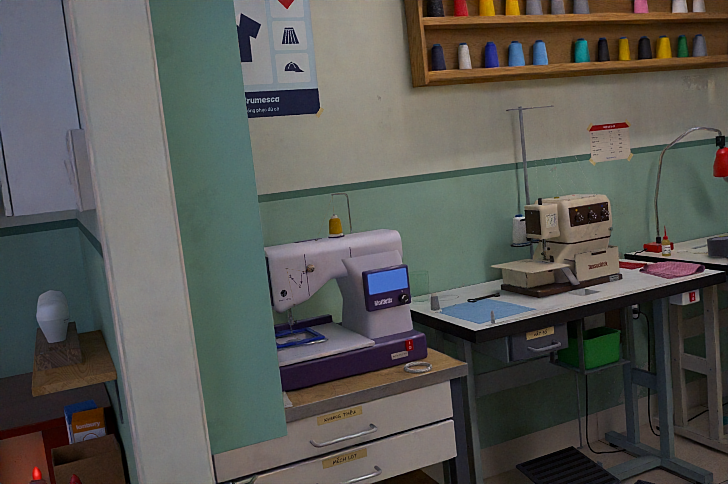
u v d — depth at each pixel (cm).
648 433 293.7
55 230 203.7
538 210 234.4
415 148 249.7
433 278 255.9
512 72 253.2
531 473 246.8
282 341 198.2
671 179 300.8
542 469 248.8
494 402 270.3
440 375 184.6
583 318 224.4
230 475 163.8
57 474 133.9
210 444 112.1
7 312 199.8
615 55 283.0
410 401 182.1
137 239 100.8
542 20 257.2
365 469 178.0
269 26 225.5
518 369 252.0
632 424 273.2
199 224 109.3
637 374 267.5
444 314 219.8
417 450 183.9
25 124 112.8
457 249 259.3
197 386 105.8
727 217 316.4
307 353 183.1
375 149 243.5
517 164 267.8
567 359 230.0
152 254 101.8
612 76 284.2
